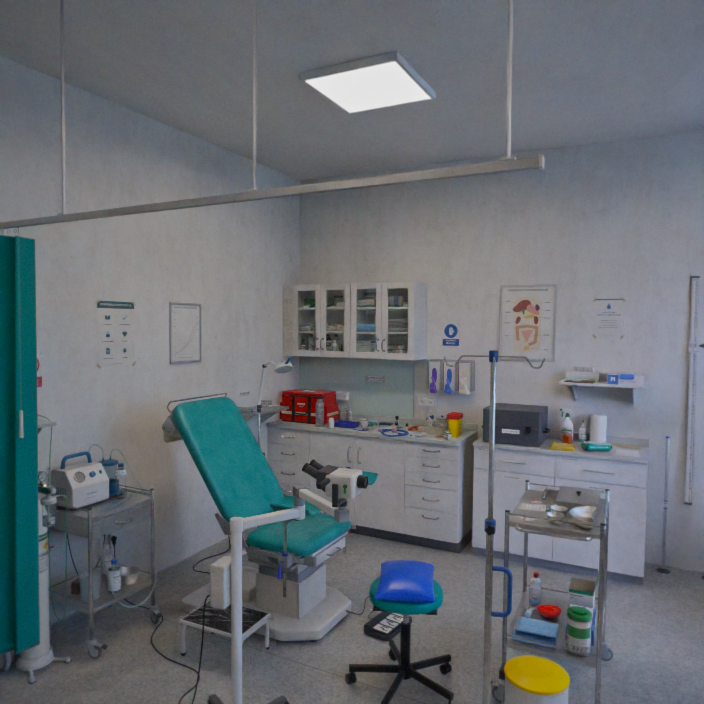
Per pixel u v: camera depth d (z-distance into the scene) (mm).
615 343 4431
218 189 4623
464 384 4895
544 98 3587
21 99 3170
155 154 4033
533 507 2916
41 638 2974
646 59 3047
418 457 4635
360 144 4536
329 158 4923
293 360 5657
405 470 4690
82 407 3570
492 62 3105
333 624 3378
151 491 3427
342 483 2171
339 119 3989
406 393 5231
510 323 4783
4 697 2751
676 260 4225
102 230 3664
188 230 4339
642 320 4340
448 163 4983
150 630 3379
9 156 3121
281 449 5238
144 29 2785
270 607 3440
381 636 3290
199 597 3610
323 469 2236
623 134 4236
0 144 3076
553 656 2639
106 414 3729
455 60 3086
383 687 2865
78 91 3482
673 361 4256
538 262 4670
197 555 4491
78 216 2316
